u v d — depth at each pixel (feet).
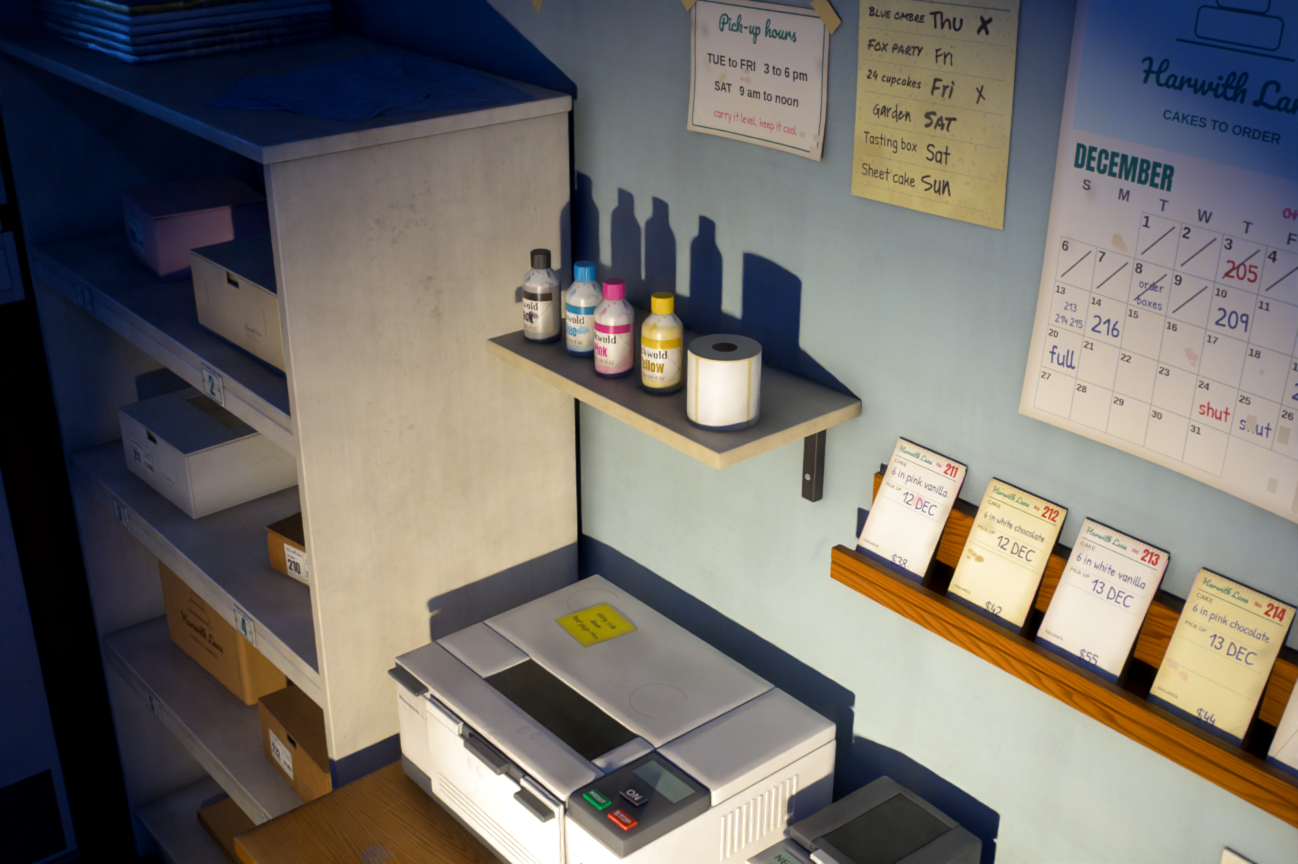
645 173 5.862
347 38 7.055
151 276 7.230
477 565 6.505
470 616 6.577
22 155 7.489
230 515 7.517
